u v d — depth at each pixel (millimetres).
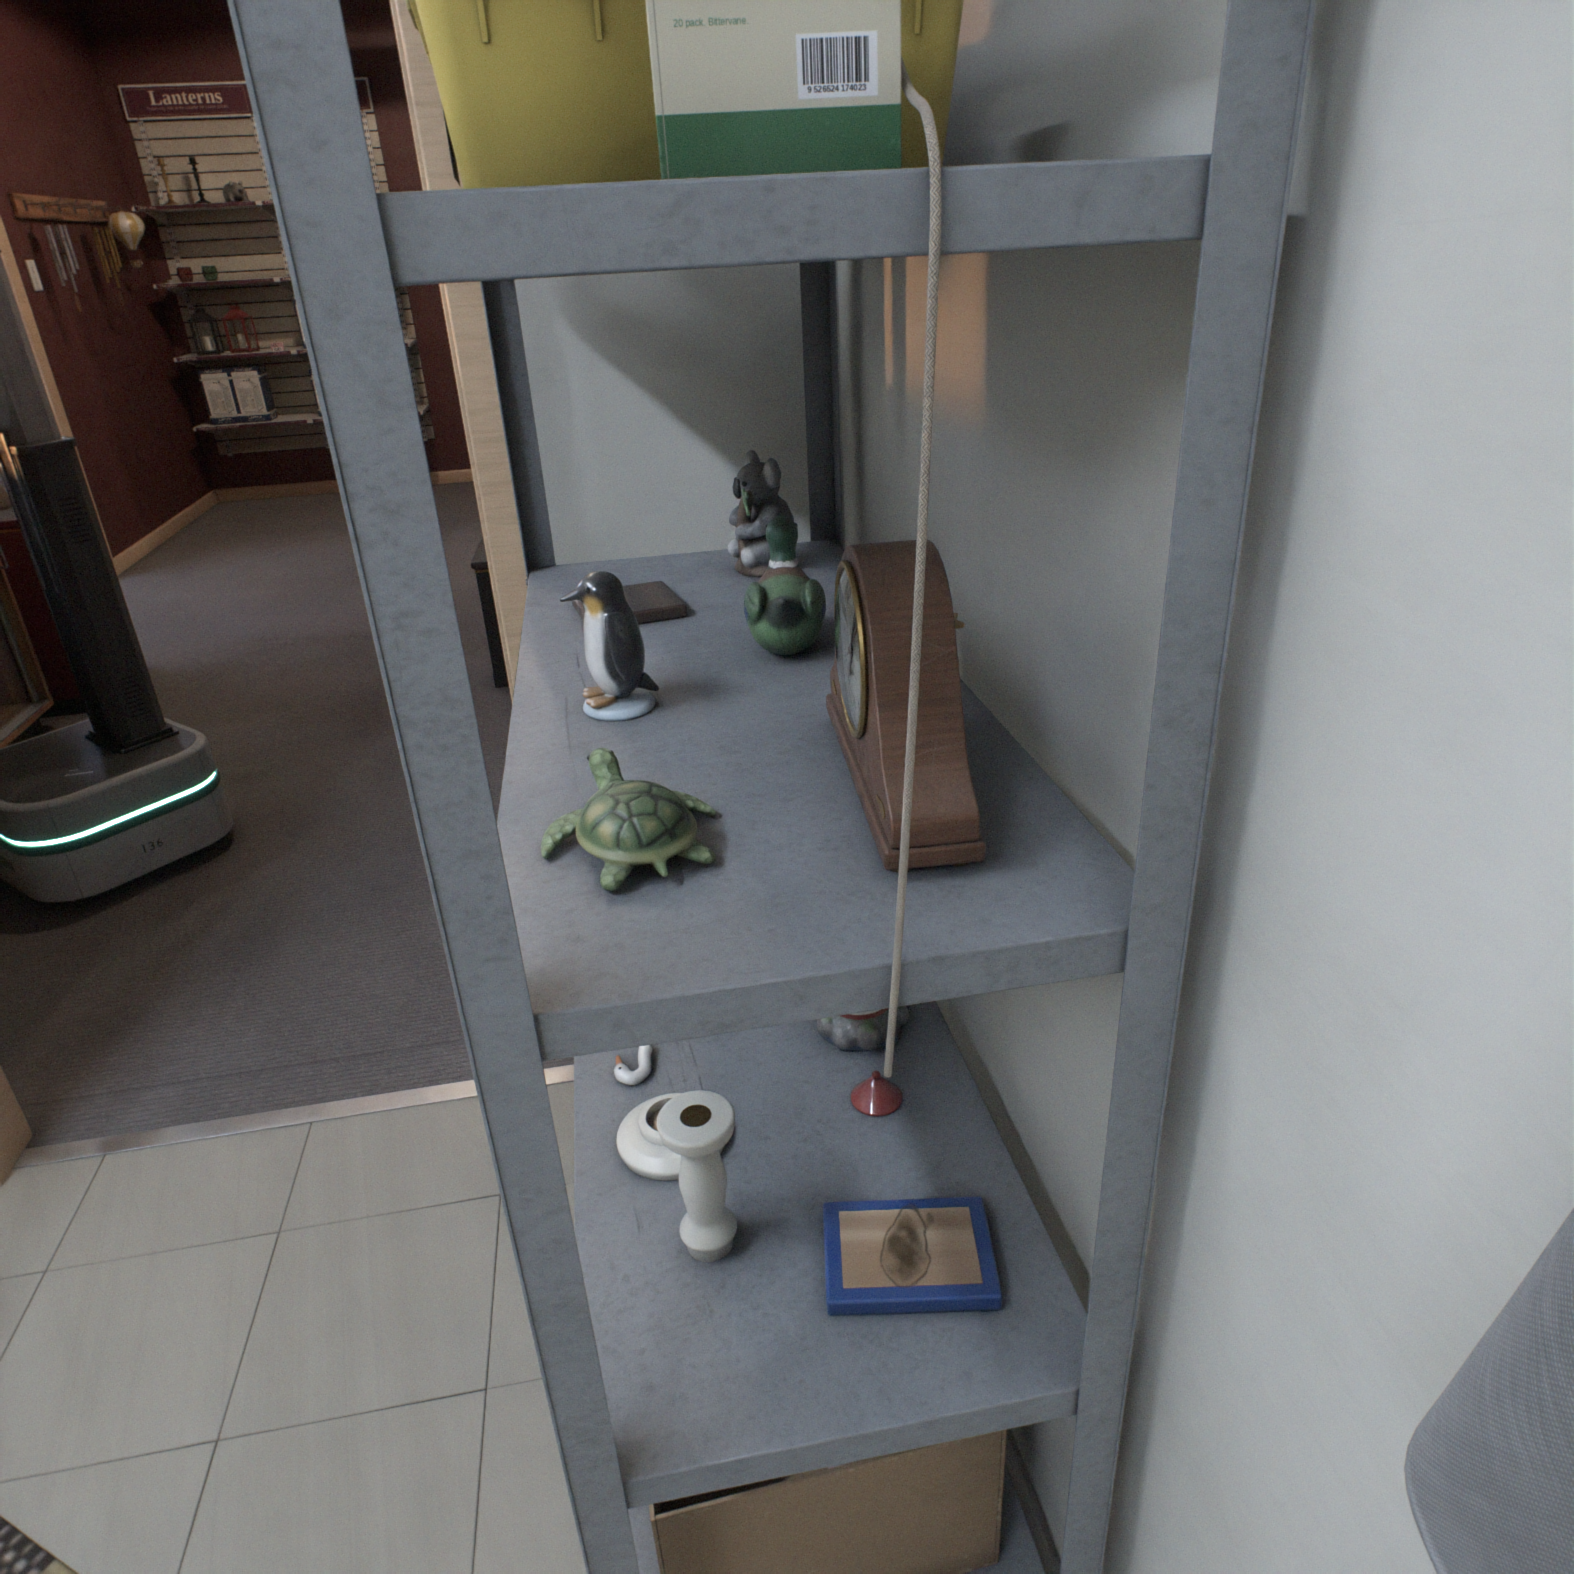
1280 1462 617
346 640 3933
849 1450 742
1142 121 588
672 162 450
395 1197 1595
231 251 5834
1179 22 543
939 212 412
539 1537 1165
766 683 935
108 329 5183
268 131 368
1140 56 582
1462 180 384
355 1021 1967
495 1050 545
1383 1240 501
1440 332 402
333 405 408
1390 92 412
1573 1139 387
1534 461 368
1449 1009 440
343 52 363
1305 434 485
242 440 6235
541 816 736
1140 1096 639
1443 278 397
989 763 775
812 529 1357
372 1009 1996
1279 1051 567
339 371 403
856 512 1367
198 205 5468
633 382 1323
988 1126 982
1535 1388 291
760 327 1321
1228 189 430
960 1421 750
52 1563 1162
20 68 4636
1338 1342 546
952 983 583
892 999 573
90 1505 1218
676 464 1373
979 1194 913
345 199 380
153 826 2401
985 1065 1102
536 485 1277
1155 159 425
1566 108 341
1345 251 446
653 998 554
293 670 3672
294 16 356
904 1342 795
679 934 603
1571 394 351
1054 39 678
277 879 2434
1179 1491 759
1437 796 432
